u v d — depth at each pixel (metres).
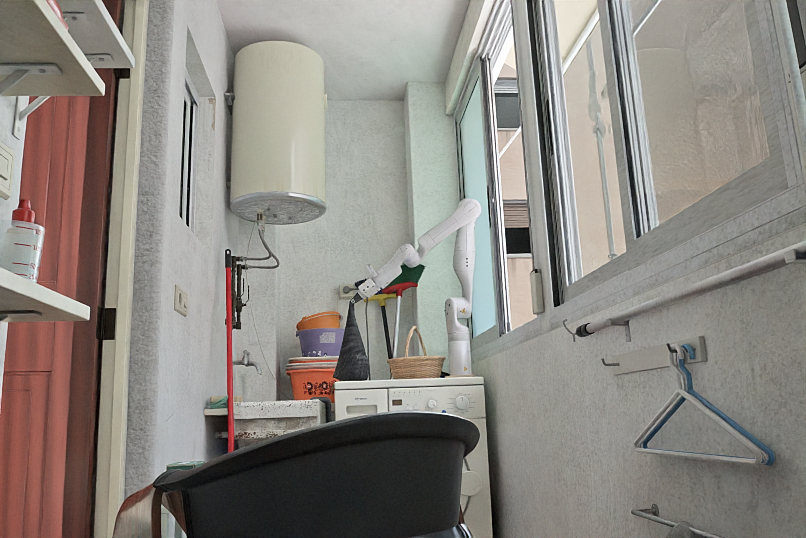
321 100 3.175
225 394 2.984
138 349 1.903
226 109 3.144
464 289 2.843
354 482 0.959
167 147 2.054
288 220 3.236
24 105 1.100
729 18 1.189
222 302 2.957
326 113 3.860
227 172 3.149
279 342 3.527
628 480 1.468
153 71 2.090
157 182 2.016
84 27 1.025
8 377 1.781
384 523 0.986
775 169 0.978
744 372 1.034
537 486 2.166
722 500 1.098
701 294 1.105
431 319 3.424
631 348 1.445
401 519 1.008
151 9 2.136
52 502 1.719
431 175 3.594
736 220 1.066
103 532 1.756
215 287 2.798
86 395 1.788
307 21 3.095
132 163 1.972
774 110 0.976
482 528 2.593
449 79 3.548
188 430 2.250
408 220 3.767
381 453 0.993
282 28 3.142
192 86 2.731
